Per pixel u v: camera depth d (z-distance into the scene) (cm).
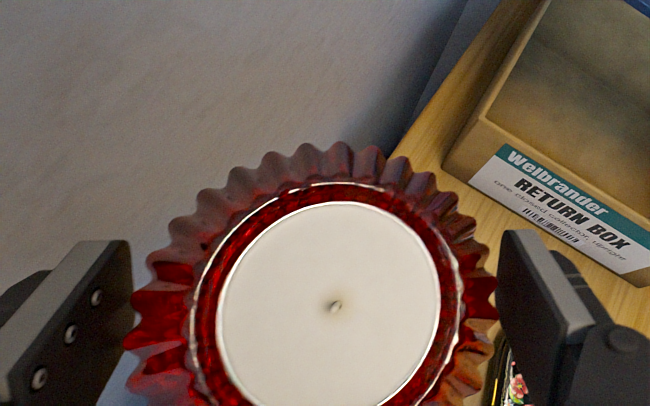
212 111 17.4
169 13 12.1
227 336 9.1
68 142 11.6
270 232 9.8
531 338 10.5
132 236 17.6
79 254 9.3
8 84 9.1
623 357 8.5
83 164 12.6
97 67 11.0
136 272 19.9
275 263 9.7
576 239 43.3
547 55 51.6
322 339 9.6
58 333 7.7
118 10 10.5
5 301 8.6
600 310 10.5
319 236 10.1
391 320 10.1
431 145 44.2
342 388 9.4
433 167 43.5
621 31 46.2
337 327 9.7
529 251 11.5
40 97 10.0
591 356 8.5
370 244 10.4
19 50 8.9
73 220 13.7
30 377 7.1
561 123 49.1
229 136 20.1
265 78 19.9
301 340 9.4
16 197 11.1
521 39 40.4
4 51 8.7
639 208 48.7
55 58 9.8
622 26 45.7
